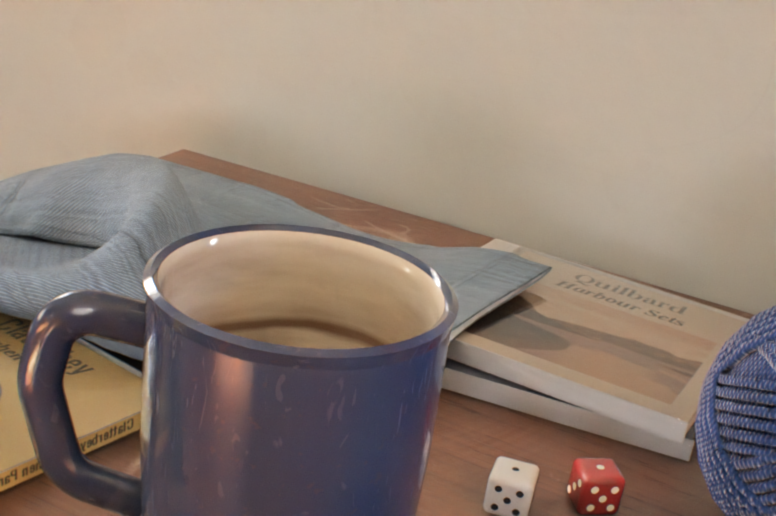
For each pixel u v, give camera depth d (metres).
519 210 0.648
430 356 0.288
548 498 0.395
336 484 0.284
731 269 0.602
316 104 0.687
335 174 0.695
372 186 0.686
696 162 0.594
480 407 0.451
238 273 0.338
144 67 0.737
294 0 0.673
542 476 0.408
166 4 0.715
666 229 0.612
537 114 0.626
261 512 0.284
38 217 0.532
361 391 0.275
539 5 0.607
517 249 0.570
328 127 0.688
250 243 0.337
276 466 0.278
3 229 0.529
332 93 0.680
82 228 0.533
